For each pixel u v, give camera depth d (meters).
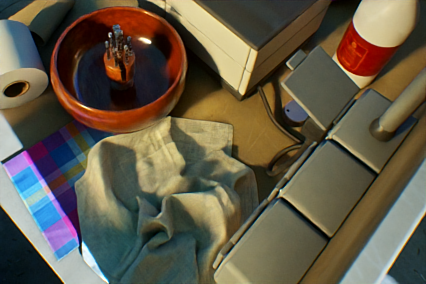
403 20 0.644
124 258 0.639
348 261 0.258
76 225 0.666
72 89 0.768
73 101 0.675
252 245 0.380
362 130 0.438
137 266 0.606
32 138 0.743
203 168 0.701
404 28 0.651
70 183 0.699
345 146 0.431
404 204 0.273
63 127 0.751
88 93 0.772
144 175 0.702
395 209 0.272
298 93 0.451
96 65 0.805
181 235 0.651
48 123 0.758
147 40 0.822
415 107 0.380
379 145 0.430
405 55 0.838
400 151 0.399
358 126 0.441
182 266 0.623
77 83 0.780
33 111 0.770
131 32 0.825
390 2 0.639
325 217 0.393
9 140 0.741
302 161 0.428
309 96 0.453
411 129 0.445
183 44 0.739
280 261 0.374
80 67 0.798
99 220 0.667
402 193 0.277
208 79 0.807
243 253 0.377
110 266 0.636
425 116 0.421
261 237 0.384
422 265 1.379
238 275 0.369
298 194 0.404
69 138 0.740
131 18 0.806
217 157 0.711
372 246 0.260
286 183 0.430
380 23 0.656
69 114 0.767
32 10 0.890
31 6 0.895
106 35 0.823
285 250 0.378
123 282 0.606
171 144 0.718
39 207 0.679
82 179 0.701
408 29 0.655
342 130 0.438
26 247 1.399
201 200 0.641
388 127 0.416
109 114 0.664
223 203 0.634
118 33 0.667
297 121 0.742
